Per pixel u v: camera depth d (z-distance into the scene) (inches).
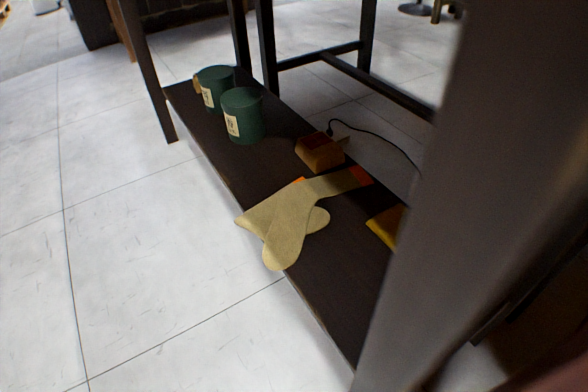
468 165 3.85
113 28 80.91
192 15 90.07
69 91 64.09
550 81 2.66
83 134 51.78
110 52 78.95
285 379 25.35
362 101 55.99
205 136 34.76
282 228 25.03
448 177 4.21
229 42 78.62
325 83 61.16
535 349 25.82
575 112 2.57
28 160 47.40
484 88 3.27
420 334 6.44
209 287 31.44
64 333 27.97
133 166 45.16
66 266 33.32
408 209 5.23
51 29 102.13
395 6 98.71
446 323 5.51
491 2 2.81
